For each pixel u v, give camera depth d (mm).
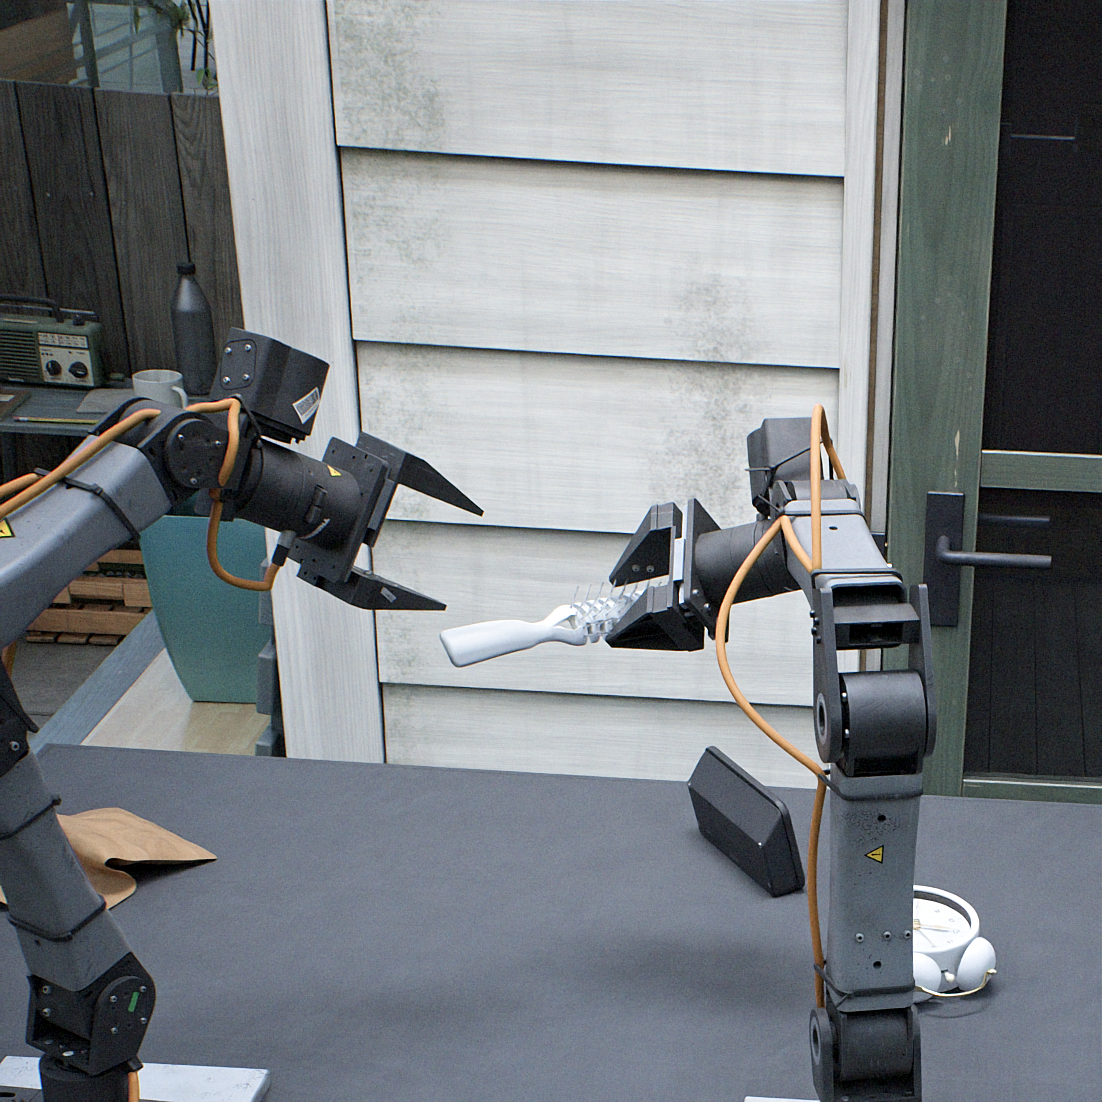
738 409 2598
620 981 2206
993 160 2459
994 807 2574
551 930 2289
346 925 2282
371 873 2380
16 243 4906
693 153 2472
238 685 3434
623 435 2614
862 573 1767
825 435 1960
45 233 4894
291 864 2390
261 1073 2016
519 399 2603
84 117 4789
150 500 1757
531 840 2459
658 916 2322
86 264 4917
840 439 2597
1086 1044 2137
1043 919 2348
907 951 1829
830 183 2490
